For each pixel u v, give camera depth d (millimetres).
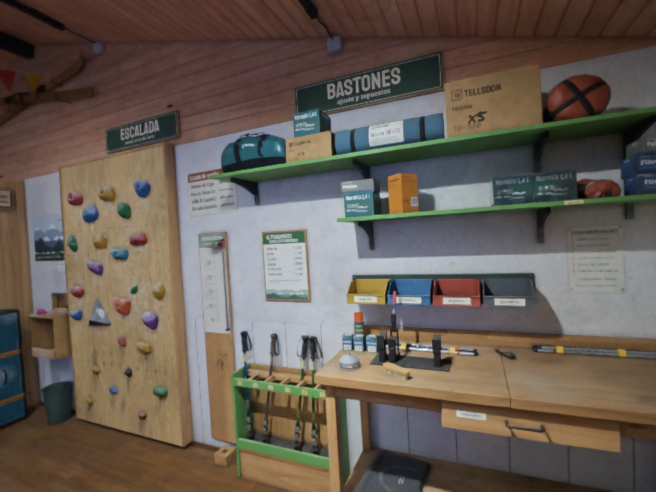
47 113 3037
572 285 1527
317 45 1975
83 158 2855
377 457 1759
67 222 2828
